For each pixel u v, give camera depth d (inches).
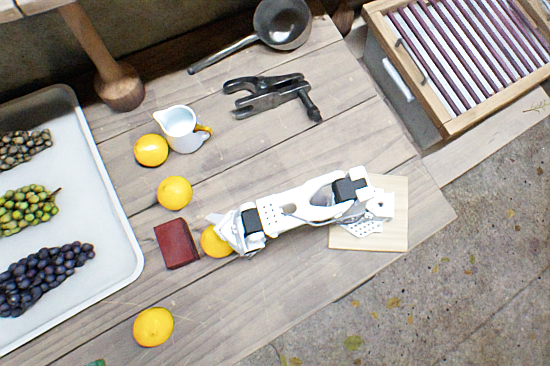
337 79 39.00
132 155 30.97
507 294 65.11
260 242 23.69
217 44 37.17
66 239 26.99
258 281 29.72
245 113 34.11
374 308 59.04
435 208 36.10
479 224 69.27
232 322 27.97
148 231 28.98
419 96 39.56
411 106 43.55
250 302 28.91
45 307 24.99
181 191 28.67
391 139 37.85
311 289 30.52
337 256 32.15
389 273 61.92
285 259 30.97
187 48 36.17
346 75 39.44
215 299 28.32
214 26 37.85
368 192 24.91
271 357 52.46
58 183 28.36
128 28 32.36
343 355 55.01
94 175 29.35
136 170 30.58
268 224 23.19
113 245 27.74
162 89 33.95
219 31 37.78
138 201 29.67
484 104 40.22
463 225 68.47
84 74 32.48
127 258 27.65
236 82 34.63
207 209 30.94
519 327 63.15
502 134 50.49
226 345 27.19
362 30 51.57
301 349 53.94
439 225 35.52
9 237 26.05
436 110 38.53
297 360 53.11
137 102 31.98
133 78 30.47
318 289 30.65
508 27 46.58
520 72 44.14
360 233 32.59
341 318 57.21
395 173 36.54
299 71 38.29
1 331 23.91
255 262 30.26
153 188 30.40
